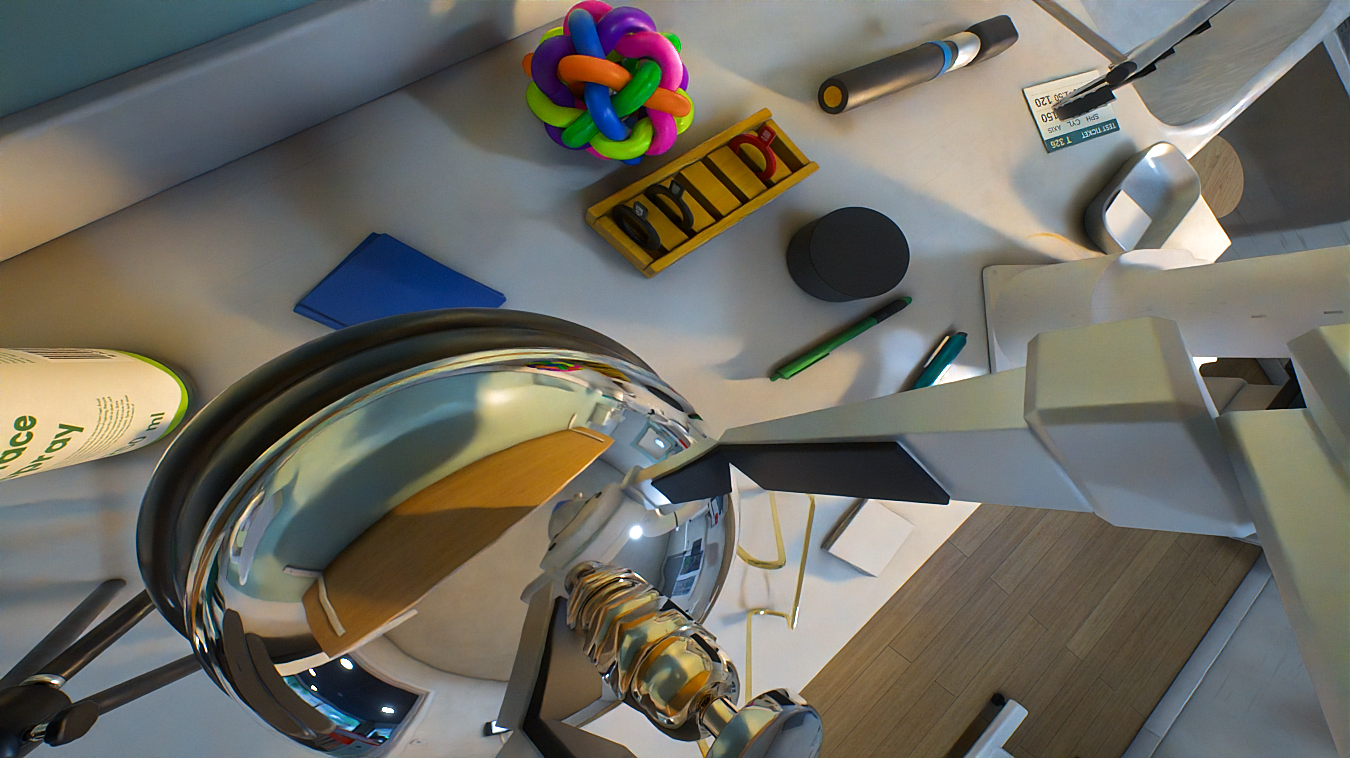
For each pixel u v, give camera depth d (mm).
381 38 205
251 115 202
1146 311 292
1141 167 431
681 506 59
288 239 227
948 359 345
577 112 225
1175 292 280
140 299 210
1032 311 339
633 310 282
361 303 232
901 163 346
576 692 50
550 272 267
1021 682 1590
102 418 167
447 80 249
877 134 339
